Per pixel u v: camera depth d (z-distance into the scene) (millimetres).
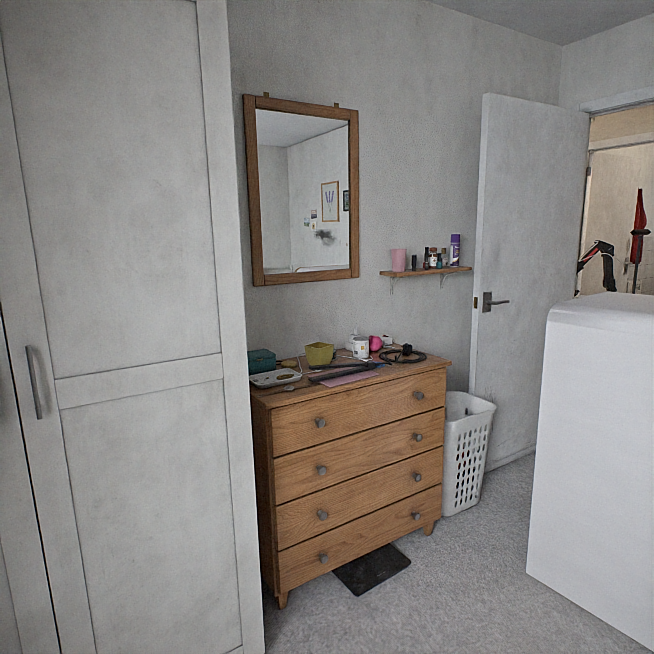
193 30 1012
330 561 1693
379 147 2034
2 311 909
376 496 1764
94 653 1126
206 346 1151
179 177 1049
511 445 2632
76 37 902
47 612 1051
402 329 2293
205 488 1216
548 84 2571
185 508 1195
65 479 1023
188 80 1024
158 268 1058
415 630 1567
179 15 992
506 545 1976
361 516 1749
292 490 1545
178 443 1155
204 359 1149
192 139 1050
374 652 1489
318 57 1807
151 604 1190
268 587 1768
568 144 2440
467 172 2350
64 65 899
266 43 1688
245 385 1222
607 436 1489
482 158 2142
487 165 2137
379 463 1743
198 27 1012
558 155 2410
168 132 1020
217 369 1172
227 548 1284
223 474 1238
